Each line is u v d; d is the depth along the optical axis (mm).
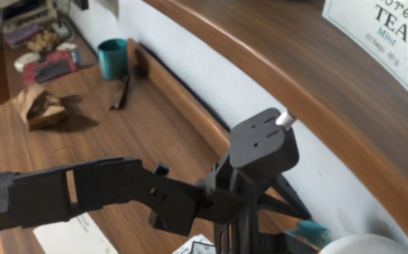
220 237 323
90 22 1217
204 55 599
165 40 708
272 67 152
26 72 1058
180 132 695
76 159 640
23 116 683
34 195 222
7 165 624
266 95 500
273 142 224
